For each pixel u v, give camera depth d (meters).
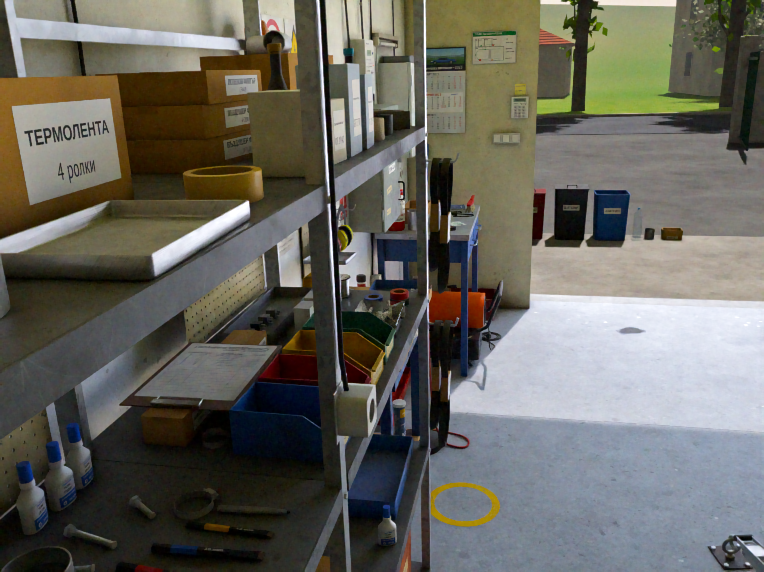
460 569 2.586
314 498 1.116
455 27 4.837
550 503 2.959
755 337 4.650
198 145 1.126
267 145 1.060
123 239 0.677
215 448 1.276
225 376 1.430
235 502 1.112
